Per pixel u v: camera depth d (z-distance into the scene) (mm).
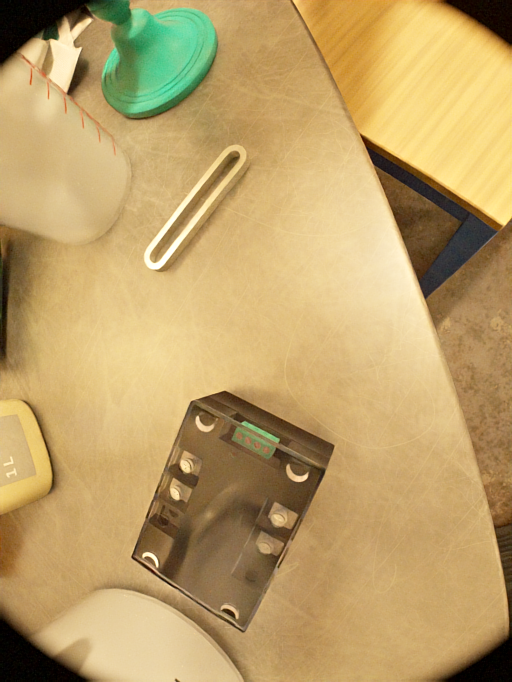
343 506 184
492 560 159
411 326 178
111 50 250
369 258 185
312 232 195
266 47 208
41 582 249
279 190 202
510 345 927
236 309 206
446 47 278
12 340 263
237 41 215
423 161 284
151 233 227
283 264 199
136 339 226
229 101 214
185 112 224
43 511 248
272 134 204
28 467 223
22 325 260
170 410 217
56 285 250
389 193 1042
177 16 222
